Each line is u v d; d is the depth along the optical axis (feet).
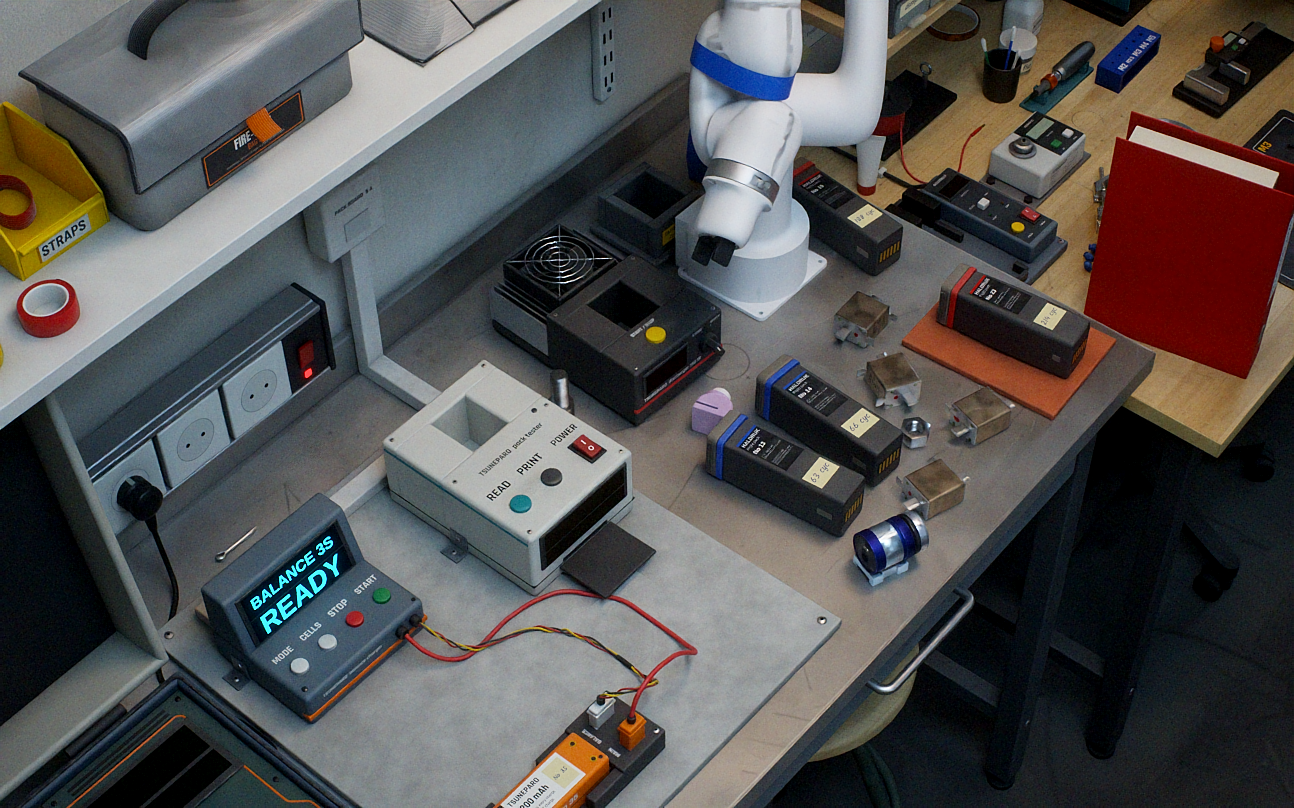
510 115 7.684
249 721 6.485
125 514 6.693
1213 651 10.231
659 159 8.401
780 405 7.263
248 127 5.536
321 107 5.751
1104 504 10.456
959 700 10.068
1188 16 9.832
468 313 7.792
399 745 6.390
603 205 7.957
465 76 5.882
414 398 7.401
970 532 7.004
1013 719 9.257
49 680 6.035
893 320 7.674
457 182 7.623
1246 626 10.335
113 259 5.370
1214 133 9.200
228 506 7.140
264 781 5.861
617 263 7.655
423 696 6.521
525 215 7.977
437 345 7.675
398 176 7.318
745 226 6.844
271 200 5.521
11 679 5.915
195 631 6.710
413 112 5.772
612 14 7.798
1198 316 8.022
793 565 6.920
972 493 7.126
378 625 6.541
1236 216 7.600
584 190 8.228
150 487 6.589
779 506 7.082
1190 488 8.391
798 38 6.866
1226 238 7.694
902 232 7.847
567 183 8.104
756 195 6.852
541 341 7.507
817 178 8.009
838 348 7.629
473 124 7.526
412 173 7.376
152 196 5.357
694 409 7.271
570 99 7.950
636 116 8.287
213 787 5.839
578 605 6.768
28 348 5.143
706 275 7.805
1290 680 10.089
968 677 9.448
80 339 5.162
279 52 5.451
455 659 6.586
